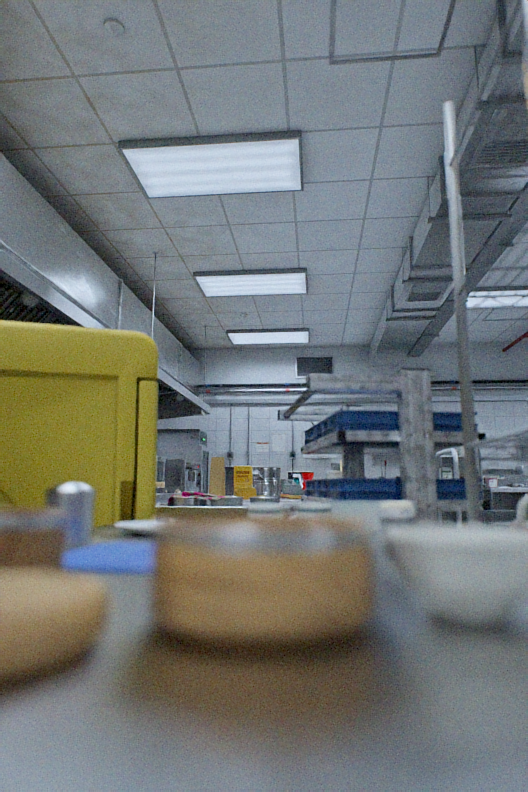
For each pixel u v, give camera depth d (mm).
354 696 223
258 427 8723
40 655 243
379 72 2974
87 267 4558
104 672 250
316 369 8765
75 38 2758
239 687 232
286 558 292
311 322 7517
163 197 4175
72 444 1346
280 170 3812
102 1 2546
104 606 292
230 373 8929
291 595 289
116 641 300
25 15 2624
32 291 2919
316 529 300
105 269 4954
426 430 1403
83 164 3841
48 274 3884
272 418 8725
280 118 3350
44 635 246
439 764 168
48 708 209
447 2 2543
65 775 161
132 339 1426
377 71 2967
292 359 8863
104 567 550
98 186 4123
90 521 785
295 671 252
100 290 4829
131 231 4850
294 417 2044
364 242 5046
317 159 3769
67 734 188
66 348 1364
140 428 1395
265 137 3470
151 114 3320
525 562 316
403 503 905
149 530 902
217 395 8886
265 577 289
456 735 188
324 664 263
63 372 1353
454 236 1205
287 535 293
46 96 3170
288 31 2709
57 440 1336
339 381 1407
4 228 3338
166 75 3004
